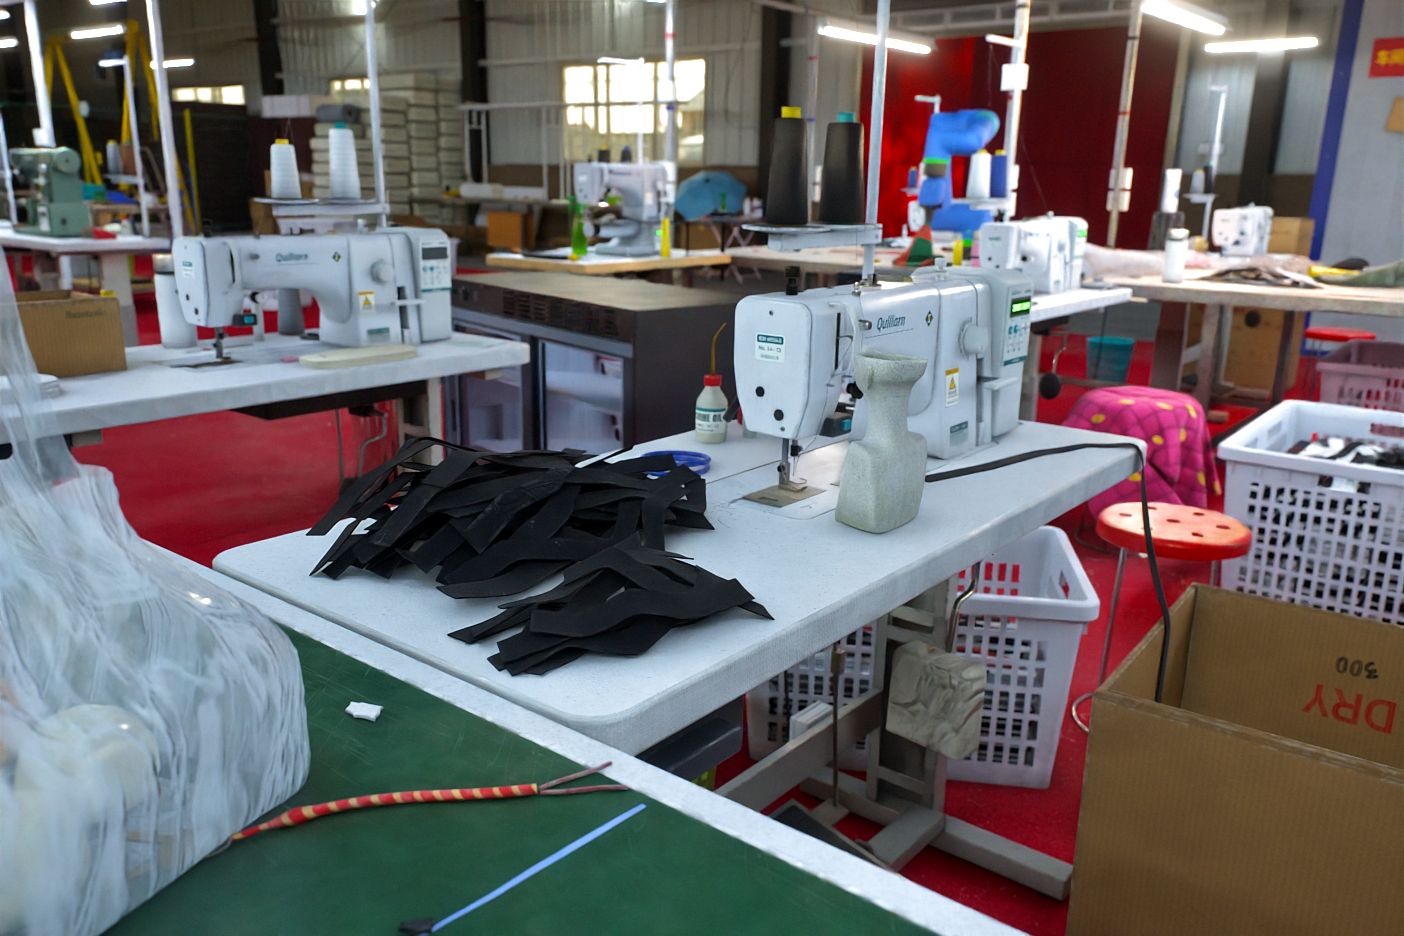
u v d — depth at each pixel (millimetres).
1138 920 1438
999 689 2102
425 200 15365
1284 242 6050
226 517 3718
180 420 5106
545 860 614
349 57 18197
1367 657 1659
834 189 1739
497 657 884
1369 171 7210
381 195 2662
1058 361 7207
